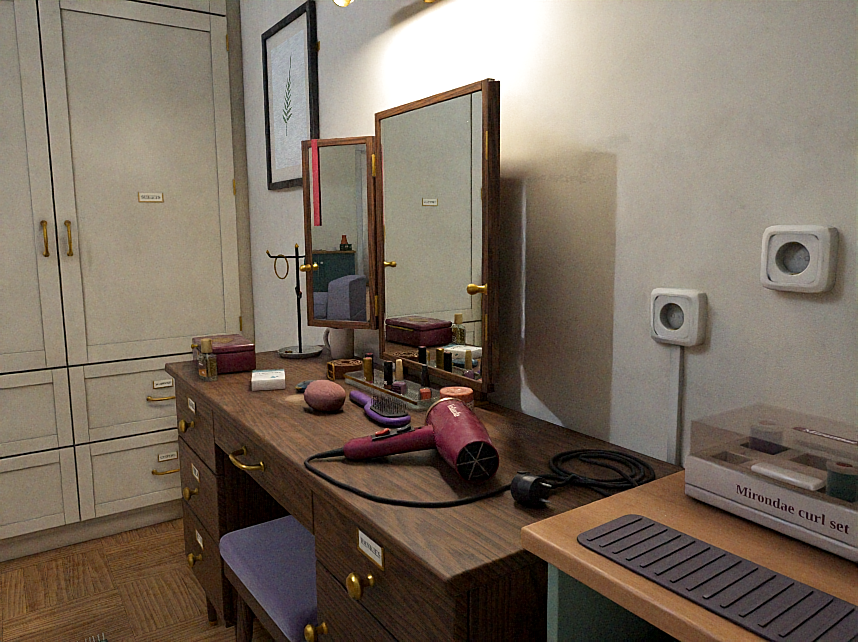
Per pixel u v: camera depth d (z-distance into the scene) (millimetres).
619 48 997
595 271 1073
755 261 845
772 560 580
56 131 2081
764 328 842
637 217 994
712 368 909
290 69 2017
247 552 1275
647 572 557
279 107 2116
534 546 634
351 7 1691
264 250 2386
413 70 1474
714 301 898
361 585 807
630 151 995
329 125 1854
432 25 1399
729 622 490
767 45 810
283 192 2186
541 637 752
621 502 705
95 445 2241
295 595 1123
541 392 1205
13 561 2165
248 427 1155
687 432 951
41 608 1893
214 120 2358
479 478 875
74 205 2131
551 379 1180
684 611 505
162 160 2274
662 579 546
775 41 802
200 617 1841
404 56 1500
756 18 819
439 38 1382
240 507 1481
